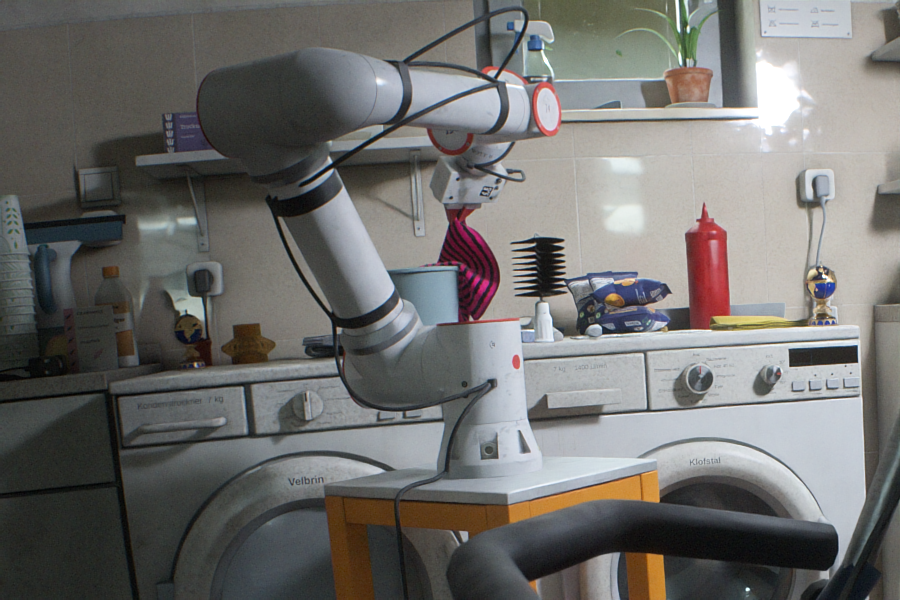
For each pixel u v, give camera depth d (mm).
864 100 2662
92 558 1957
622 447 2034
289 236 2401
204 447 1878
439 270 1934
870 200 2710
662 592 1788
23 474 1900
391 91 1415
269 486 1876
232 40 2293
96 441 1924
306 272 2424
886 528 799
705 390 2027
